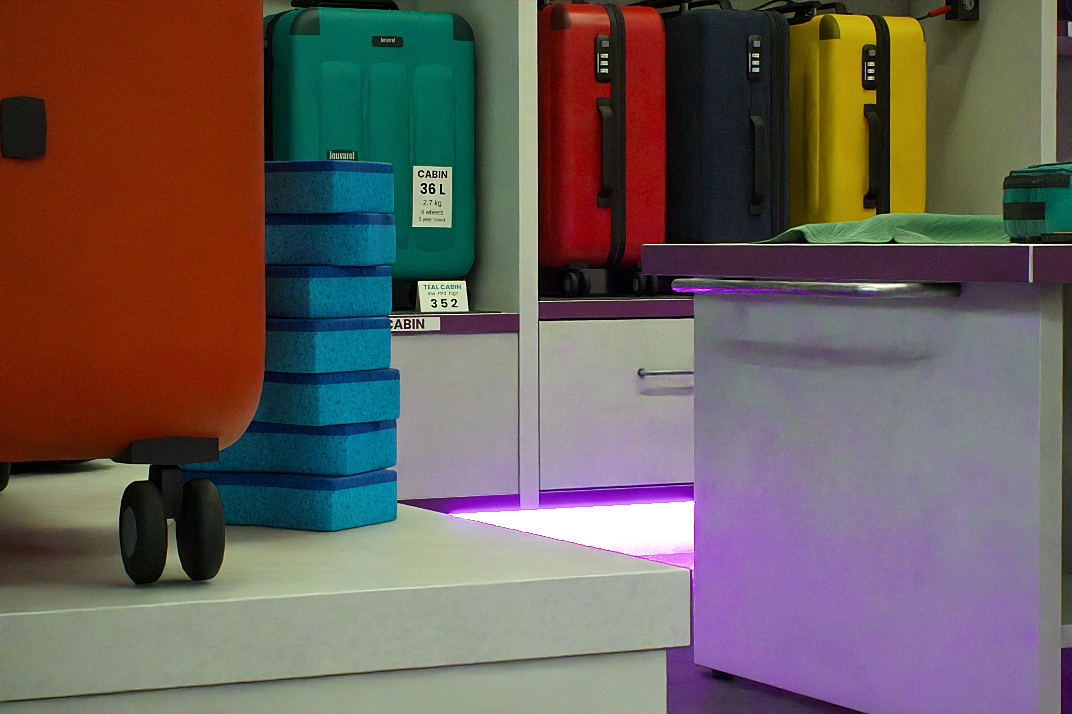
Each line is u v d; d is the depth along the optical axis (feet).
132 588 3.663
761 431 10.787
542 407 14.962
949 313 9.579
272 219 4.433
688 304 15.347
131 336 3.577
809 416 10.453
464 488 14.780
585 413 15.084
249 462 4.479
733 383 10.982
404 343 14.586
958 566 9.562
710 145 15.601
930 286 9.454
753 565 10.868
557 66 15.230
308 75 14.658
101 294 3.558
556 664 3.789
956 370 9.547
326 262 4.404
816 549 10.428
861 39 16.048
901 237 10.455
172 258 3.595
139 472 5.495
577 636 3.787
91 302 3.554
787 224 15.867
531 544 4.176
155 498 3.643
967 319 9.479
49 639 3.446
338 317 4.410
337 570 3.855
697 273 10.894
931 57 17.452
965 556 9.522
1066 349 10.611
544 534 15.252
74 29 3.530
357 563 3.938
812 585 10.460
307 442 4.424
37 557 4.025
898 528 9.905
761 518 10.802
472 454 14.793
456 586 3.701
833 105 16.010
